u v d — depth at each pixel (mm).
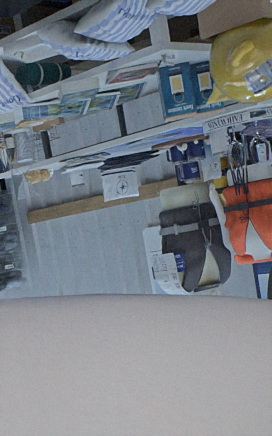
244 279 6294
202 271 4426
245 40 2599
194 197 4414
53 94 3344
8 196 8002
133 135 3763
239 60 2613
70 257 7568
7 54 3082
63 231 7533
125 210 6945
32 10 3847
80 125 7134
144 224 6832
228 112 3387
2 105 3414
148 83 3526
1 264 7681
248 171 4108
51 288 7857
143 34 4055
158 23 2855
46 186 7598
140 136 3736
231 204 4181
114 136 6857
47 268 7835
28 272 8019
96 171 7121
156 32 2869
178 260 4402
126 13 2648
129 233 6970
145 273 6983
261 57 2635
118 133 6854
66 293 7725
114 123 6846
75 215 7373
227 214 4226
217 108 3270
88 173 7186
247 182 4086
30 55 3292
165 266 4452
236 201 4149
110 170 4647
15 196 7926
